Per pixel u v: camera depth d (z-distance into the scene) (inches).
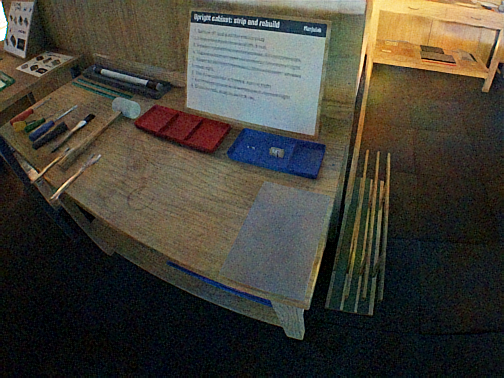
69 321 21.50
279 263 15.99
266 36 27.58
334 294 36.73
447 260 43.88
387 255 45.58
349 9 26.83
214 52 28.72
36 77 29.79
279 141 27.68
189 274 30.96
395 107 93.41
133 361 20.59
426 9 96.72
